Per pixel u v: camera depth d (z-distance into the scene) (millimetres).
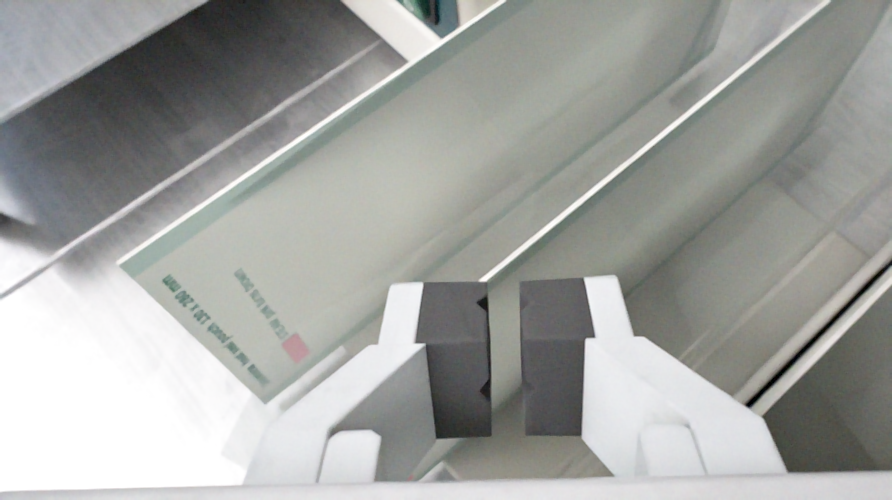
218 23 406
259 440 80
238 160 364
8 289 338
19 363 320
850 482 63
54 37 322
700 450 76
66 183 362
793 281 317
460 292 106
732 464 74
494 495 63
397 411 93
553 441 291
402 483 66
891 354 301
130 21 325
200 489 66
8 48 320
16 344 324
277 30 402
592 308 100
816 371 299
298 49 395
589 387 98
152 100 383
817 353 168
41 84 310
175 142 370
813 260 322
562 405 102
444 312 102
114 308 330
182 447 301
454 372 99
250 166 362
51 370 318
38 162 368
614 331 96
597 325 97
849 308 236
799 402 294
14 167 367
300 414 84
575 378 99
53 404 311
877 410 291
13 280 339
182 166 364
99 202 356
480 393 101
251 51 396
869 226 335
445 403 102
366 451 78
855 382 297
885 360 300
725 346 305
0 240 348
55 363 320
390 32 361
